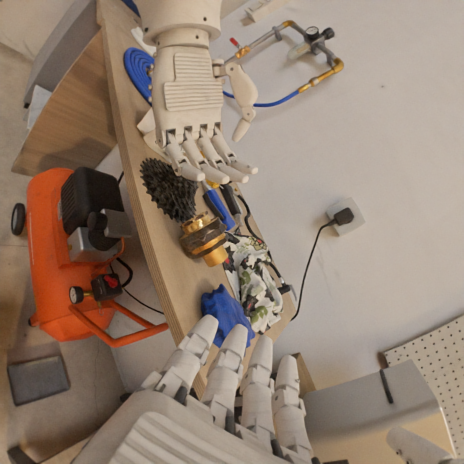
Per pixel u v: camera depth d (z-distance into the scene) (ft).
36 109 2.882
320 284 1.944
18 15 2.957
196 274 0.985
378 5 1.787
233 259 1.352
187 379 0.241
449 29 1.416
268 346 0.433
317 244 1.996
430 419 0.674
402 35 1.673
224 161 0.810
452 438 1.090
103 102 2.726
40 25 3.424
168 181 1.040
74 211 1.928
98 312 2.097
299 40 2.242
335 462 0.829
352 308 1.787
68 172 2.539
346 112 1.956
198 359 0.294
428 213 1.559
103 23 1.535
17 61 3.555
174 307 0.766
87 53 2.003
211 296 0.920
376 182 1.794
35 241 2.065
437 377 1.284
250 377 0.332
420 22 1.566
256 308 1.183
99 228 1.800
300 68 2.213
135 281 3.021
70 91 2.323
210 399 0.232
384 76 1.780
